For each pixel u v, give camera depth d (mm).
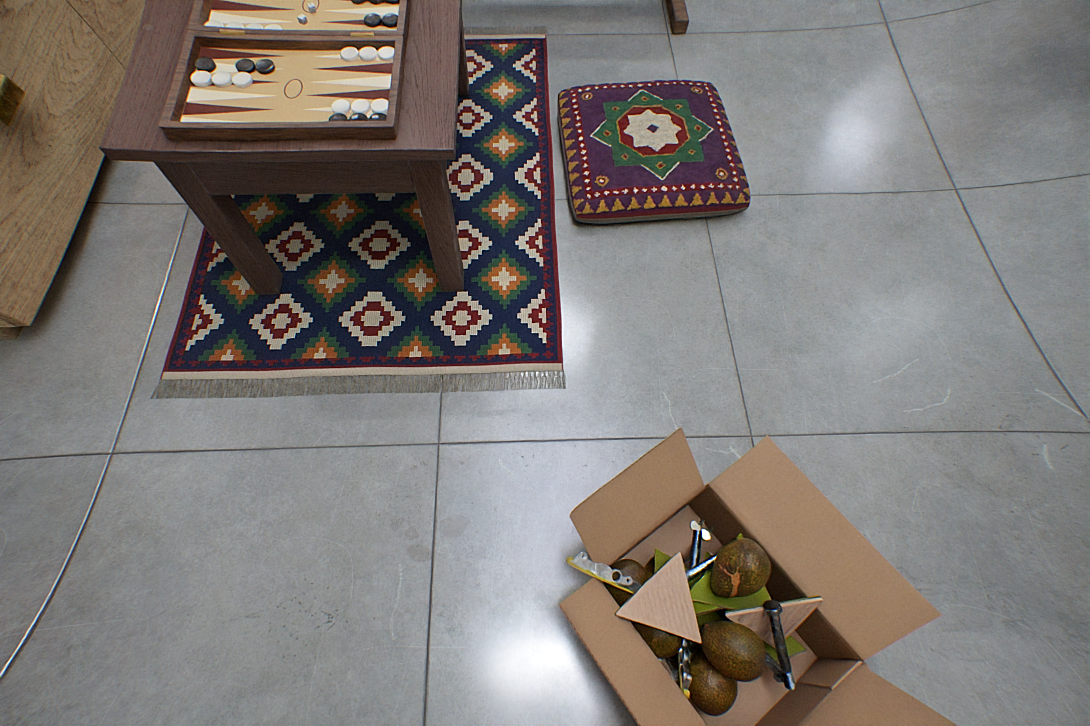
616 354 1174
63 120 1242
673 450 871
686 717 756
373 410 1114
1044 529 1031
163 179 1370
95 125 1314
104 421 1100
